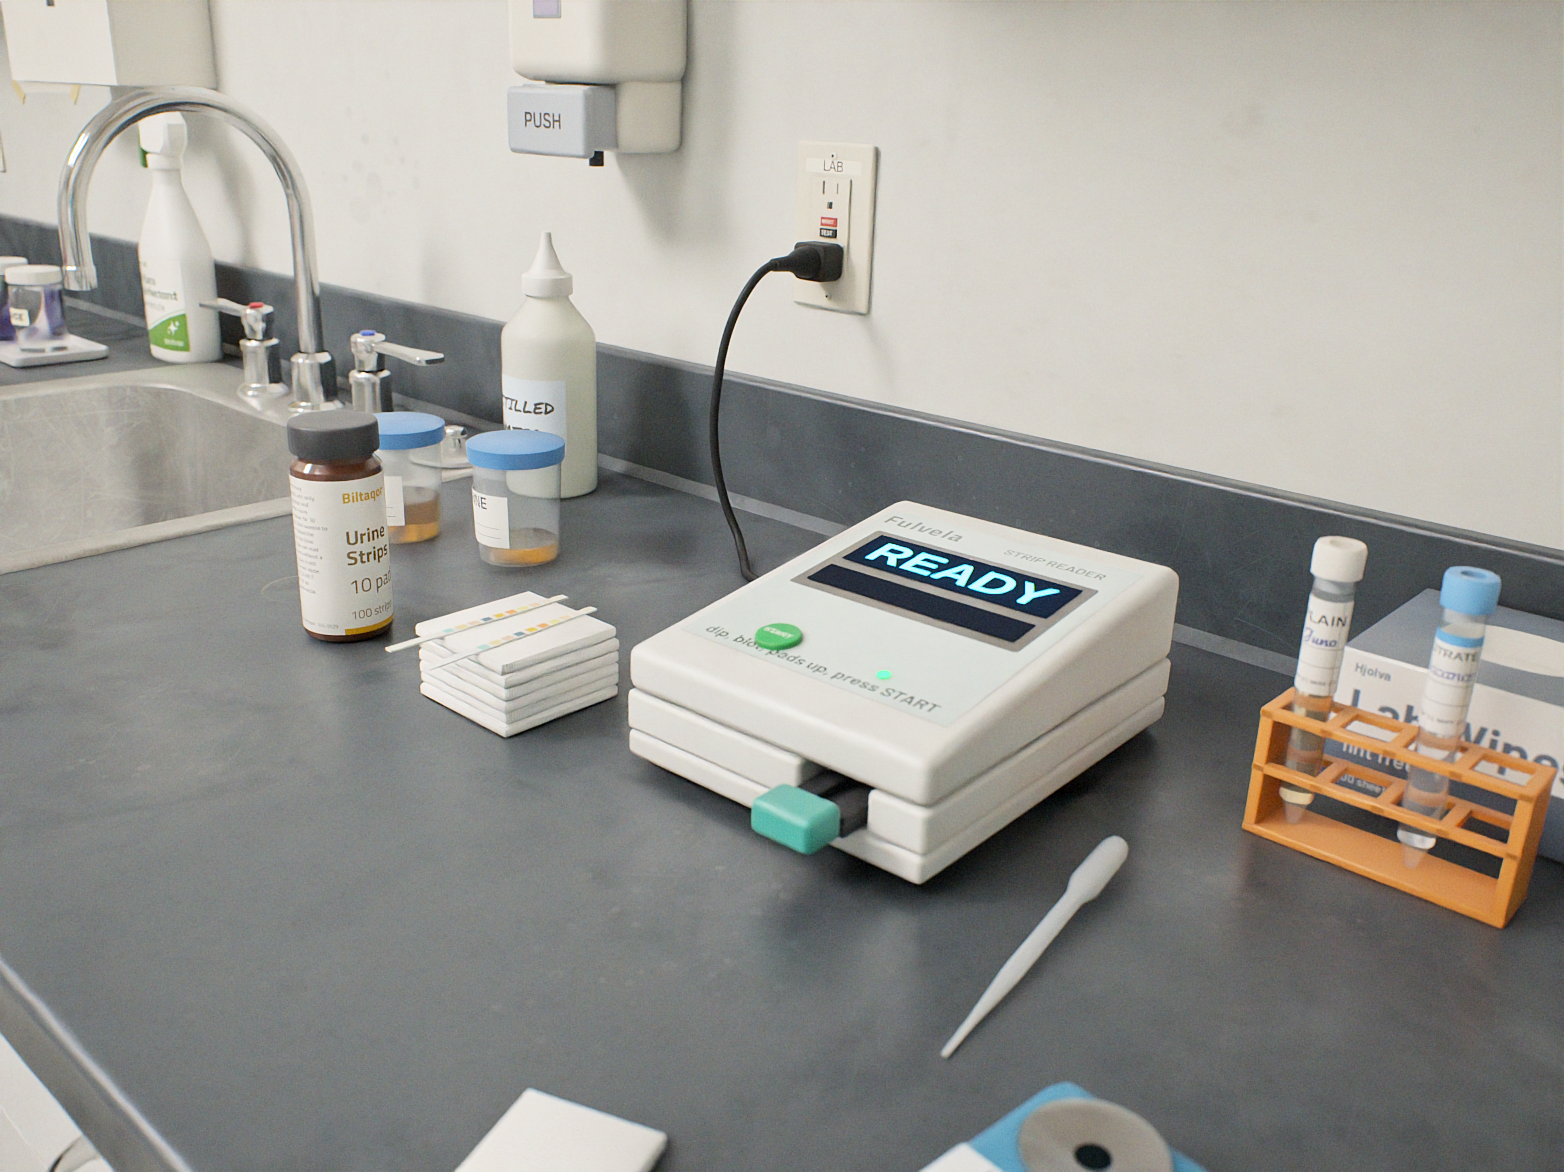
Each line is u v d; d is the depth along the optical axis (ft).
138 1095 1.406
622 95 3.235
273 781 2.039
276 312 4.863
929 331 3.041
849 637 2.035
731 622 2.100
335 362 4.234
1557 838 1.930
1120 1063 1.503
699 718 1.993
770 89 3.190
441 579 2.887
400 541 3.115
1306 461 2.531
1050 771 2.017
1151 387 2.708
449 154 4.080
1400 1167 1.369
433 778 2.064
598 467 3.775
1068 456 2.794
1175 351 2.656
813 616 2.104
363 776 2.062
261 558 2.974
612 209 3.651
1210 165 2.525
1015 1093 1.452
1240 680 2.520
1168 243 2.615
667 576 2.952
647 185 3.540
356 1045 1.489
